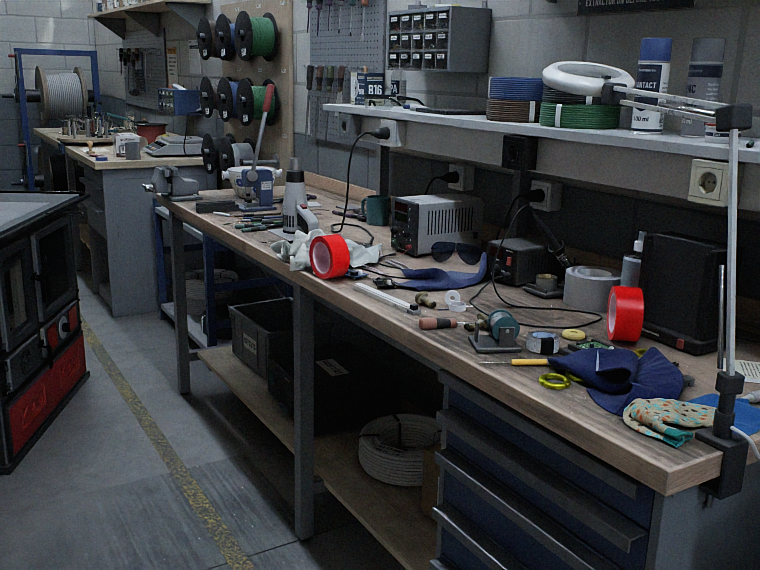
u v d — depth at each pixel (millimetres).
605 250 2016
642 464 1079
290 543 2359
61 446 2909
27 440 2848
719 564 1232
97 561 2245
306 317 2163
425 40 2359
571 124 1758
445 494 1606
